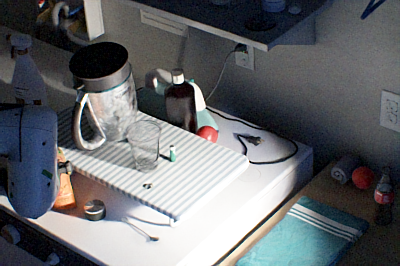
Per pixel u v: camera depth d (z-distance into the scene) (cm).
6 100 288.3
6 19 345.5
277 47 261.1
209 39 277.9
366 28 237.0
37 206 185.7
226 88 283.6
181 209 225.8
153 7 241.6
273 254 230.1
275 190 248.0
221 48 276.4
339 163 254.3
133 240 229.4
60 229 234.5
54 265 240.3
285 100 269.3
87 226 234.9
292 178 253.7
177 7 240.6
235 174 236.9
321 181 256.7
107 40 311.0
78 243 229.6
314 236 234.7
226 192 243.2
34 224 237.2
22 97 276.9
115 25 304.2
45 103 278.9
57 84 294.5
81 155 247.3
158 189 233.0
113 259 224.0
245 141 262.0
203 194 230.2
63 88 292.2
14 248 252.7
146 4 243.2
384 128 249.4
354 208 246.1
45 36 333.9
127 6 295.5
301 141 273.2
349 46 243.6
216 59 280.2
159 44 294.2
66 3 308.0
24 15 336.3
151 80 273.0
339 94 254.2
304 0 239.7
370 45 238.8
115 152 247.5
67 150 249.6
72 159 246.0
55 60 307.6
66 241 230.7
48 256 236.2
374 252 231.2
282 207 248.4
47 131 185.3
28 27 338.4
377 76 242.3
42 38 335.8
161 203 228.3
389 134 249.2
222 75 281.9
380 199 234.5
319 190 253.4
